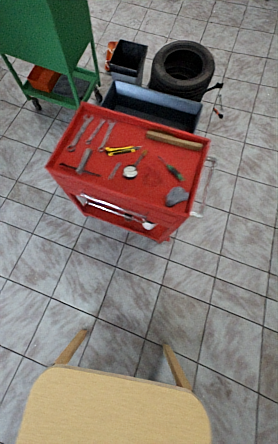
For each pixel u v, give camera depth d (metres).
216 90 1.869
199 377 1.156
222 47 2.042
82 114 0.832
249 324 1.241
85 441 0.675
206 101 1.831
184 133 0.758
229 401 1.125
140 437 0.677
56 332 1.231
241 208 1.489
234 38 2.076
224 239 1.413
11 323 1.250
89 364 1.177
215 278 1.329
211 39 2.080
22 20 1.083
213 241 1.409
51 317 1.258
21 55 1.283
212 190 1.538
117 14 2.212
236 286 1.311
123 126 0.814
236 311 1.264
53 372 0.732
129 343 1.209
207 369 1.168
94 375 0.727
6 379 1.162
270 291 1.302
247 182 1.559
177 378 0.848
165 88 1.473
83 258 1.375
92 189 0.746
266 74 1.917
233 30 2.111
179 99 1.447
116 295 1.297
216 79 1.912
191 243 1.405
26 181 1.572
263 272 1.340
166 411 0.696
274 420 1.105
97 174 0.721
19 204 1.509
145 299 1.288
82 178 0.697
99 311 1.269
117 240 1.417
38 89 1.605
